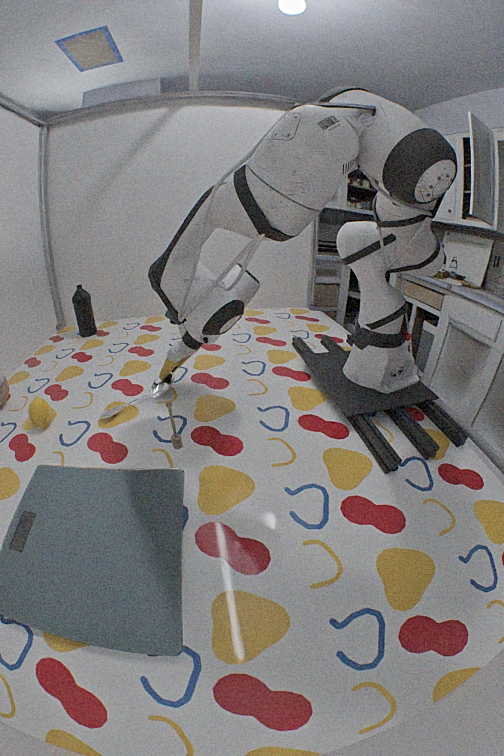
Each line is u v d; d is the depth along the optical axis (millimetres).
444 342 1524
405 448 477
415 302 1754
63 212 900
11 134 478
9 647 113
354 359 636
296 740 73
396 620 198
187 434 534
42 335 975
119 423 555
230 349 890
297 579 276
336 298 2332
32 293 882
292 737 78
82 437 506
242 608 243
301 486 419
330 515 364
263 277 1229
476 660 96
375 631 192
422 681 106
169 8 415
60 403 608
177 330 1049
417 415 568
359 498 387
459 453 442
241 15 527
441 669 111
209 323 443
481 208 1027
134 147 829
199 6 215
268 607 243
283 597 255
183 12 466
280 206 258
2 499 328
